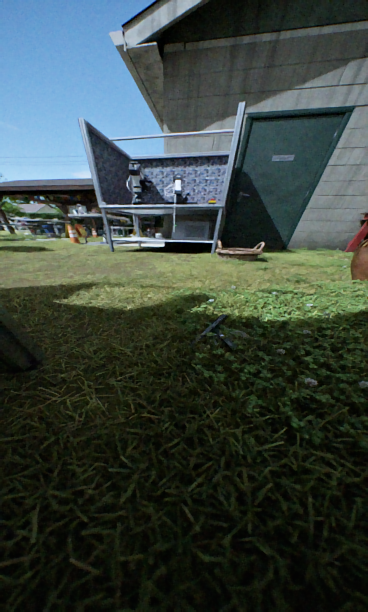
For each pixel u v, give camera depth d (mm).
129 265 1420
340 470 192
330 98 1749
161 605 119
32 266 1332
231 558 142
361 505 168
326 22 1489
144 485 184
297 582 143
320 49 1578
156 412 259
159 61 1731
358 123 1830
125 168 2260
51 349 415
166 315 581
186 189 2408
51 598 124
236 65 1700
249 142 2050
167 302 690
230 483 187
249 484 177
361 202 2259
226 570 133
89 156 1670
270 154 2092
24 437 223
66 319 556
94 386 312
